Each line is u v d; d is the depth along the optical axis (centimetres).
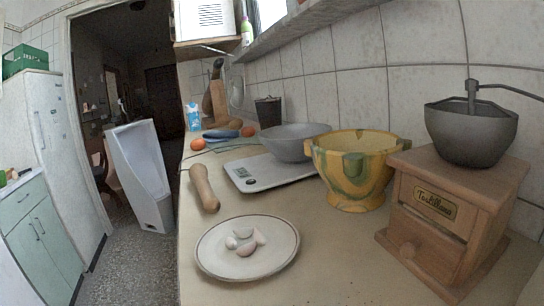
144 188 151.9
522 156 14.4
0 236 40.6
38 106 89.2
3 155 73.7
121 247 151.3
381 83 35.3
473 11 15.8
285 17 41.6
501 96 16.1
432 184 14.2
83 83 249.7
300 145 38.8
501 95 16.0
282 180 37.2
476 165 12.6
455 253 11.8
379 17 30.9
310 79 57.6
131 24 302.1
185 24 94.9
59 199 103.1
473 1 15.2
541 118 11.2
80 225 122.3
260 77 95.1
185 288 18.5
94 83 292.1
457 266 11.5
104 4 125.4
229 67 154.1
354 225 25.6
